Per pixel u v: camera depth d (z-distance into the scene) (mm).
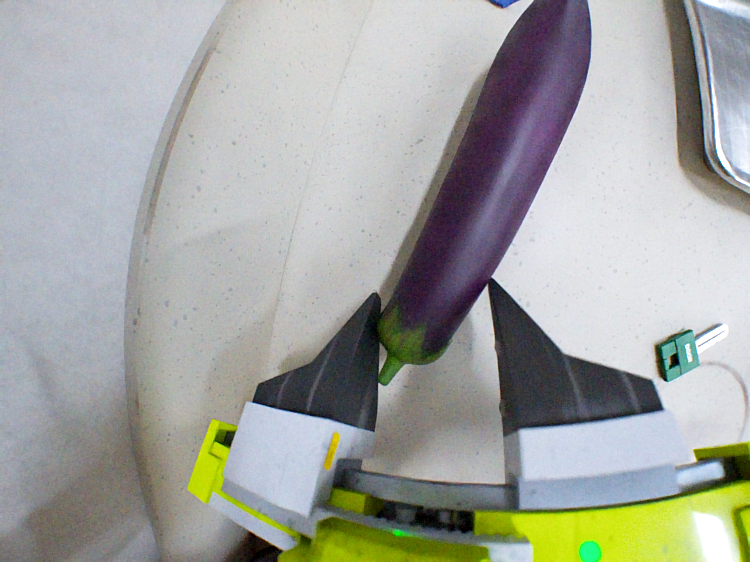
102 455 60
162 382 79
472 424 113
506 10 111
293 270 150
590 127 98
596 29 92
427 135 127
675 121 80
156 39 53
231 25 65
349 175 141
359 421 76
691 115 75
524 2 107
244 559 145
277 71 96
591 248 99
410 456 122
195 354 95
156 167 66
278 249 140
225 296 109
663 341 83
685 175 79
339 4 112
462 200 83
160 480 76
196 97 67
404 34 134
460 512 53
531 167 77
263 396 76
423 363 89
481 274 82
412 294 87
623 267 93
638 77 86
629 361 89
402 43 134
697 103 73
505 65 78
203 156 79
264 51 84
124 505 66
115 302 68
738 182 57
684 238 80
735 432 59
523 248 110
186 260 84
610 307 94
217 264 100
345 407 70
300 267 148
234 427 87
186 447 92
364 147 138
